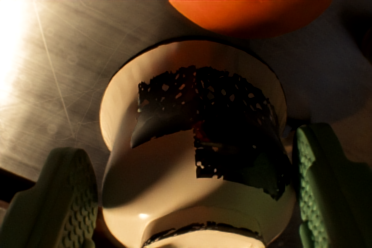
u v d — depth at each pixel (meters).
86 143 0.177
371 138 0.182
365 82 0.159
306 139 0.103
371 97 0.164
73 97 0.160
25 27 0.138
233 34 0.102
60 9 0.134
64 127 0.171
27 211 0.089
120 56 0.148
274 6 0.084
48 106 0.163
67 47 0.145
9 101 0.160
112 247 1.780
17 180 1.456
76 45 0.144
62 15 0.136
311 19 0.095
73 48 0.145
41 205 0.091
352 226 0.072
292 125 0.174
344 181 0.084
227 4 0.086
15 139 0.175
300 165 0.111
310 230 0.101
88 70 0.152
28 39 0.141
